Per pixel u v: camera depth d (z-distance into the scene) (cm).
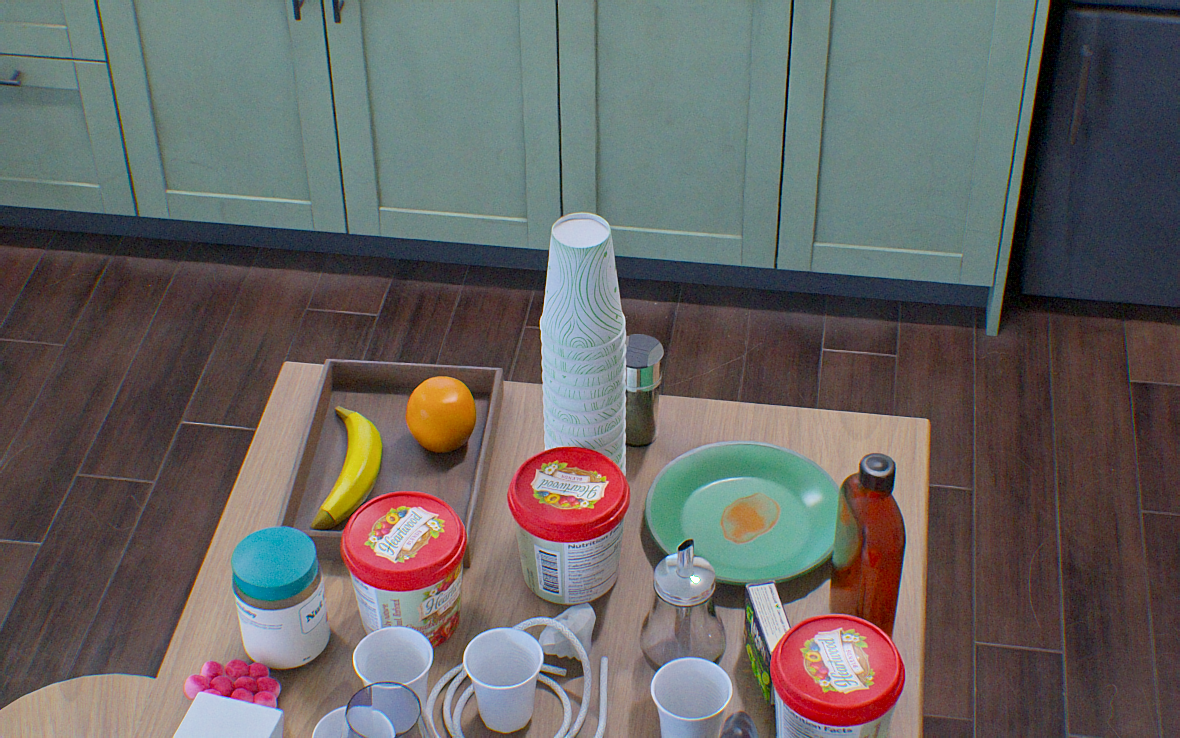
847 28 305.6
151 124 334.8
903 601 190.1
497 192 334.9
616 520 184.0
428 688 182.1
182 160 339.8
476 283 350.3
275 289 349.2
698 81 315.4
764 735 177.9
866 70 309.9
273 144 334.9
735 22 307.6
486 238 340.5
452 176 334.0
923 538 196.5
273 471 204.0
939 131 315.2
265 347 337.2
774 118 316.9
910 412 324.2
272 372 332.3
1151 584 295.2
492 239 340.5
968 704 278.0
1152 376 330.8
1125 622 289.5
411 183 336.2
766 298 346.8
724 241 333.9
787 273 345.8
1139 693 279.4
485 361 334.2
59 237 360.8
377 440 202.8
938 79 309.1
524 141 327.4
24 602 293.2
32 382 330.5
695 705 177.6
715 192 328.7
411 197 338.1
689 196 329.9
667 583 176.0
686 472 201.3
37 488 311.4
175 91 330.7
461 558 181.2
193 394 328.1
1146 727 274.8
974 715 276.5
